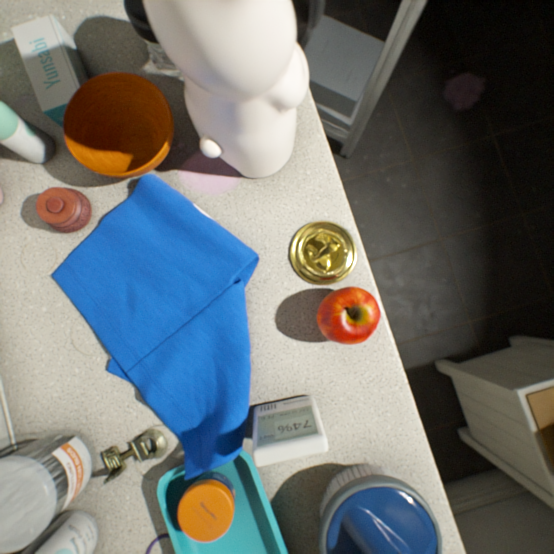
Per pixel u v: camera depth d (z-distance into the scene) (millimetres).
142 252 395
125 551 379
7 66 425
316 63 1057
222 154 365
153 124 405
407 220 1270
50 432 389
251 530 376
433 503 381
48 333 398
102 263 400
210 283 385
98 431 389
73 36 428
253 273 403
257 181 412
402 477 384
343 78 1052
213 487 347
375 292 401
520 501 1041
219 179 412
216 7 191
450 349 1231
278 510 381
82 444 373
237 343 380
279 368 394
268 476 384
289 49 237
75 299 397
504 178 1281
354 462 385
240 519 377
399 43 709
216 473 374
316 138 416
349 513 328
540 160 1286
